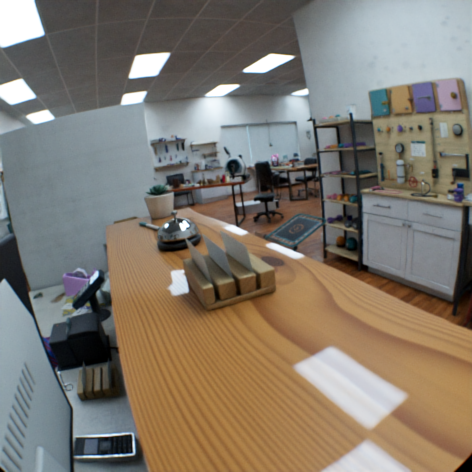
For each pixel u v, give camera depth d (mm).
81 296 921
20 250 1250
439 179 1889
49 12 1861
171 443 141
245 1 2644
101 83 4792
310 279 345
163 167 7977
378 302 263
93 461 376
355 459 109
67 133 1271
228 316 291
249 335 253
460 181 1701
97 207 1403
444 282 1781
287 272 376
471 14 1123
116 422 497
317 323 253
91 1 1978
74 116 1269
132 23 2747
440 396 128
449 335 181
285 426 146
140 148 1445
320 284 327
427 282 1938
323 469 108
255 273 330
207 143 8183
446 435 97
